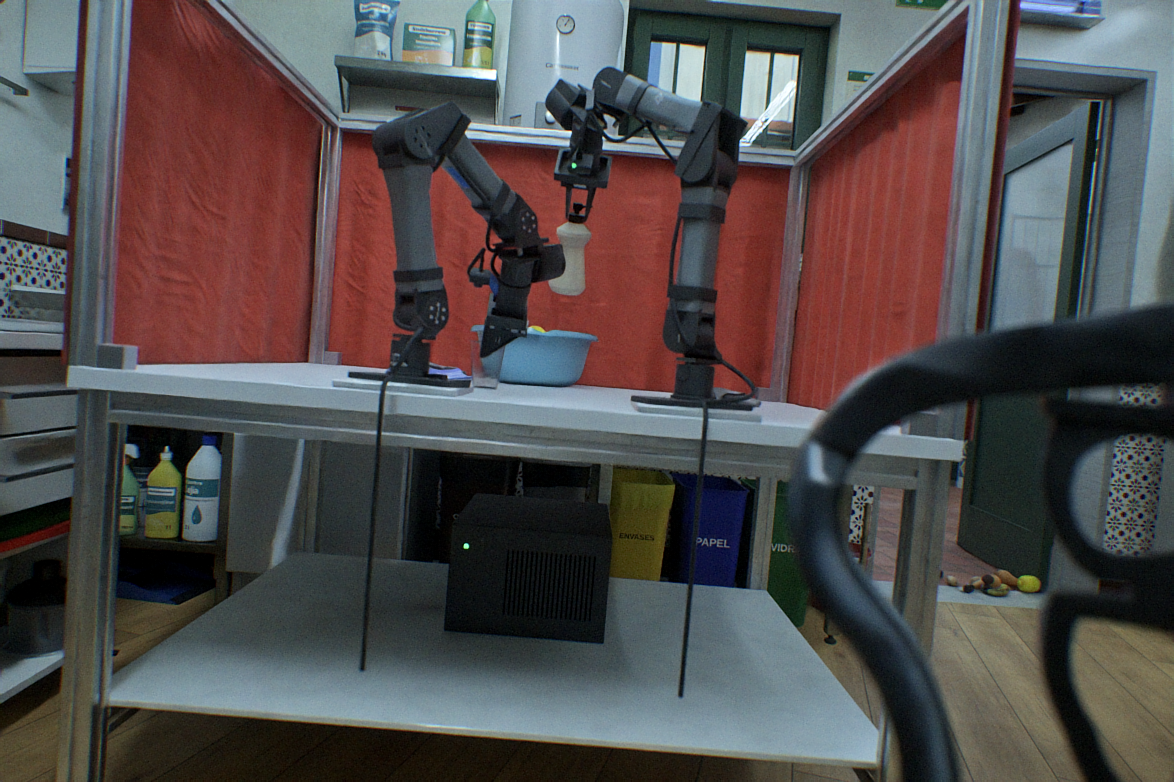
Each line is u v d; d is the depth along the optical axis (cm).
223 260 162.7
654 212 217.7
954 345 42.6
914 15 295.9
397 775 150.8
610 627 174.9
